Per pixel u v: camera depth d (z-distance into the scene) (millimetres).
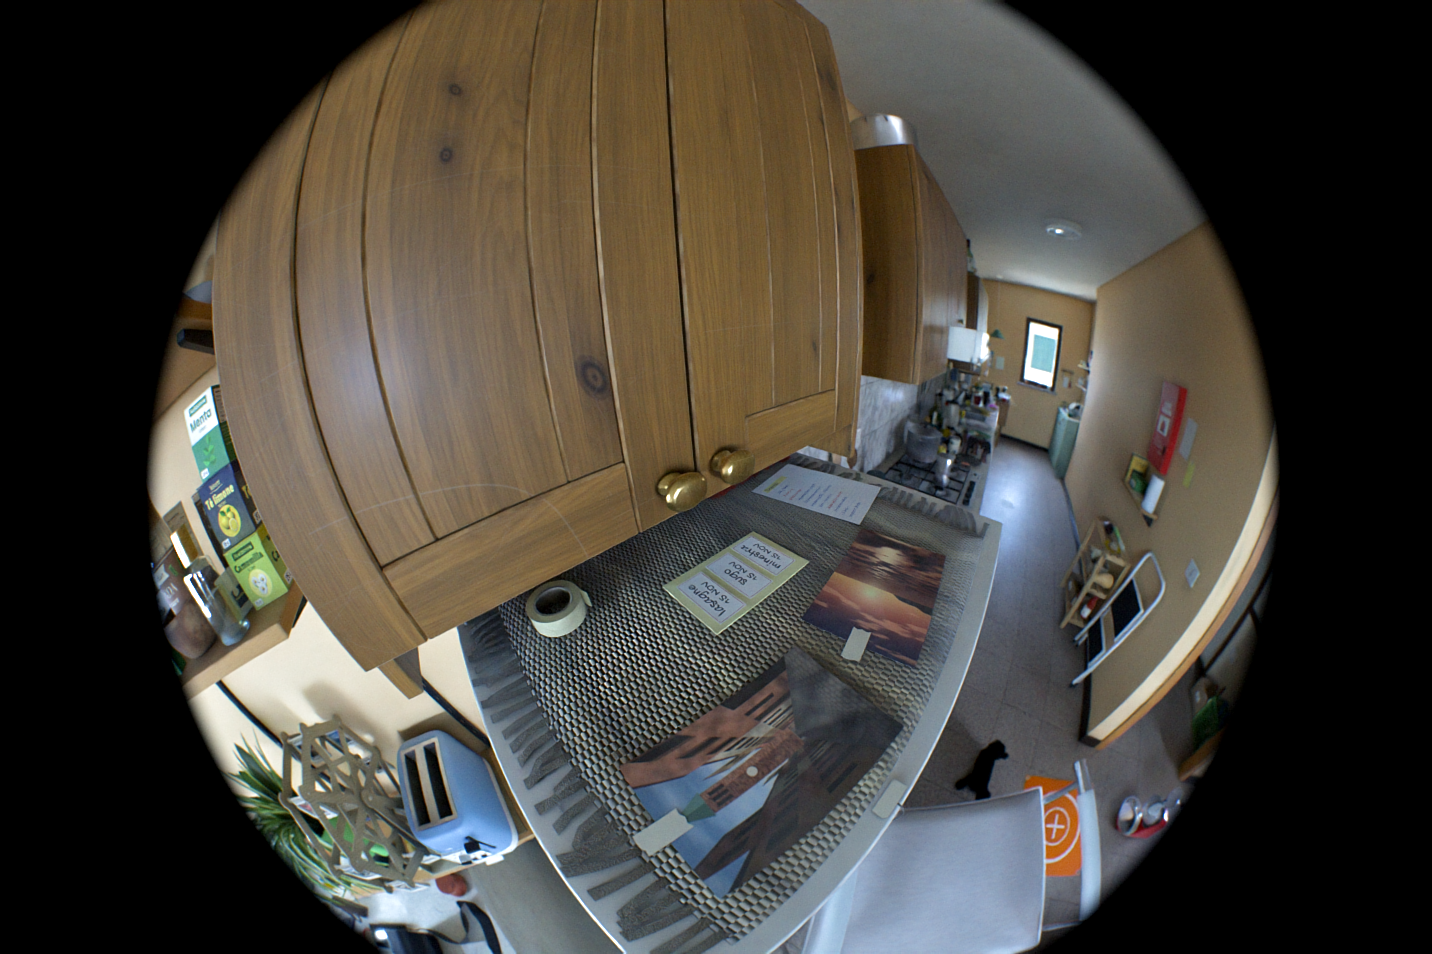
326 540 101
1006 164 734
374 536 125
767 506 412
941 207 725
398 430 125
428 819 267
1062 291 2642
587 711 190
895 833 520
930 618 233
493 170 103
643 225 178
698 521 393
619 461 234
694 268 217
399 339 111
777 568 310
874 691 189
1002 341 3979
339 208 53
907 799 906
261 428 59
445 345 130
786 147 225
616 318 193
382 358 107
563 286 164
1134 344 1082
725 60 138
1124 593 888
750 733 175
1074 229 909
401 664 162
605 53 89
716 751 165
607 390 209
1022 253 1963
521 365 165
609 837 117
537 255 145
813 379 372
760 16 114
